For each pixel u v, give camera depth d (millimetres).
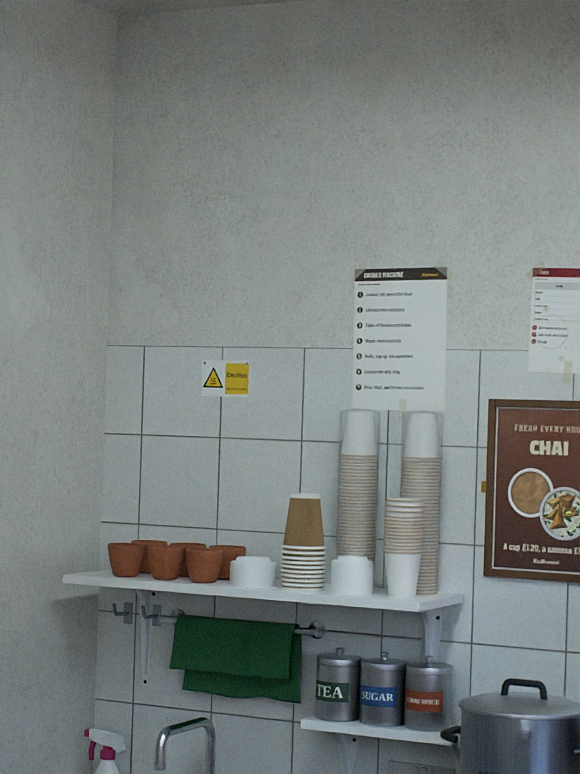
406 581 3579
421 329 3777
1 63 3742
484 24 3737
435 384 3759
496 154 3717
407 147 3806
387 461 3804
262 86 3964
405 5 3818
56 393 3945
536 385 3663
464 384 3732
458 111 3757
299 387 3901
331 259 3877
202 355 4010
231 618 3958
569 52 3654
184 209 4043
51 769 3956
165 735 3683
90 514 4075
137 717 4056
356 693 3736
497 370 3701
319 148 3898
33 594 3882
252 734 3926
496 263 3710
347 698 3722
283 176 3934
